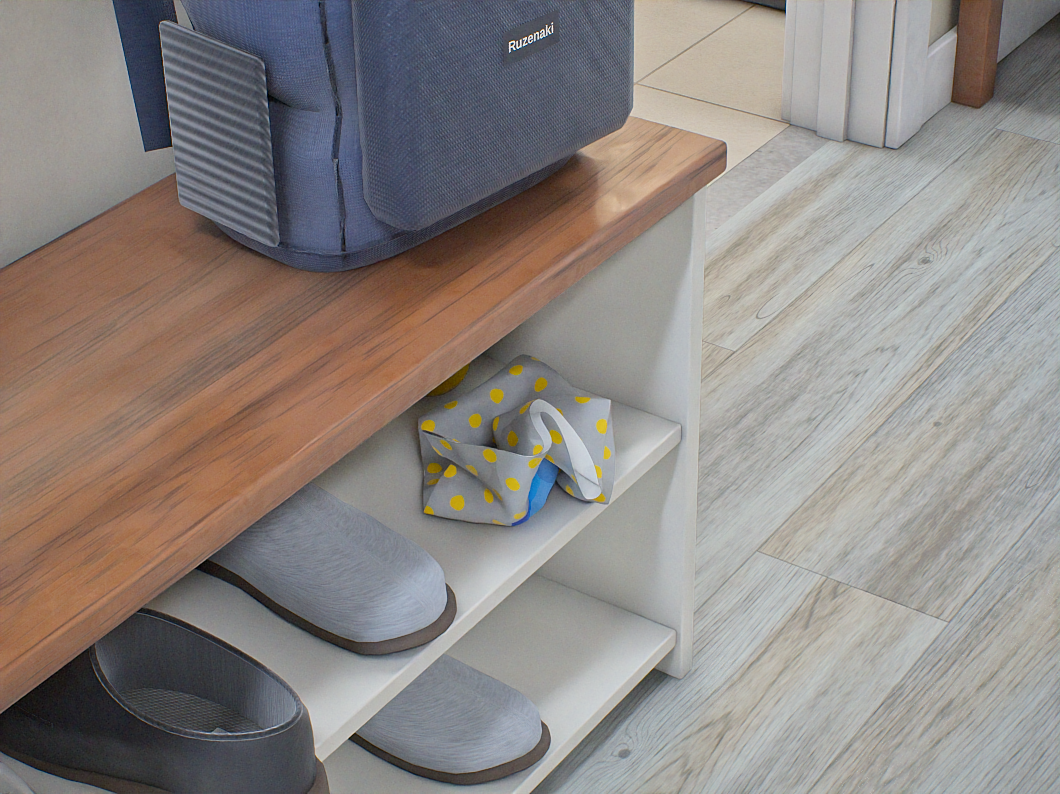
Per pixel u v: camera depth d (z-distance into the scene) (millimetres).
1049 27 2866
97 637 1099
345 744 1627
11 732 1315
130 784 1280
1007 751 1683
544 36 1337
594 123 1407
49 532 1142
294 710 1256
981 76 2635
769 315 2249
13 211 1410
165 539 1135
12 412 1241
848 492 1979
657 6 2946
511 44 1317
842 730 1707
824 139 2595
